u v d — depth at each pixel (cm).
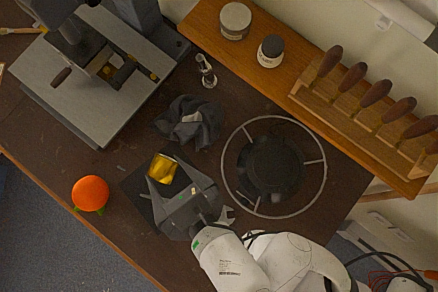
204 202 61.0
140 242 107.7
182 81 118.2
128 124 115.2
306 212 109.4
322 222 108.8
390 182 73.2
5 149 113.6
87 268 190.3
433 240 127.7
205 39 79.7
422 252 146.7
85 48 93.8
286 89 77.3
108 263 190.9
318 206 109.8
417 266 168.1
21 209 196.6
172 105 111.6
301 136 114.3
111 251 192.1
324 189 110.9
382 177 73.7
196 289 105.0
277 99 76.9
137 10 100.5
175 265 106.3
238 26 75.5
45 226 194.8
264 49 72.8
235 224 108.7
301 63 78.5
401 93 73.9
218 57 79.0
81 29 94.9
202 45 79.6
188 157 112.5
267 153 103.6
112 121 105.0
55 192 110.8
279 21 80.6
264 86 77.5
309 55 78.9
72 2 77.8
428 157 65.6
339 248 192.3
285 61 78.6
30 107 116.4
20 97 117.1
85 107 105.9
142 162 112.6
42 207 196.9
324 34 75.0
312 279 77.3
